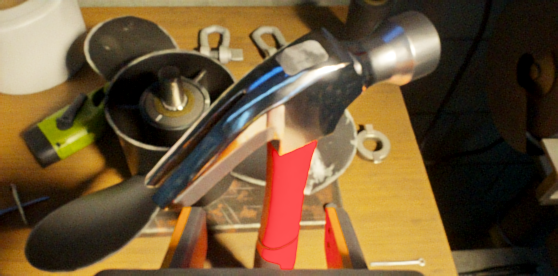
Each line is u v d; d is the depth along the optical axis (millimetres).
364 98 628
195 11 715
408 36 212
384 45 213
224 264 483
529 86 547
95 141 566
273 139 220
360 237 509
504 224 856
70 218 415
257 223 494
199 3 739
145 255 485
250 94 191
